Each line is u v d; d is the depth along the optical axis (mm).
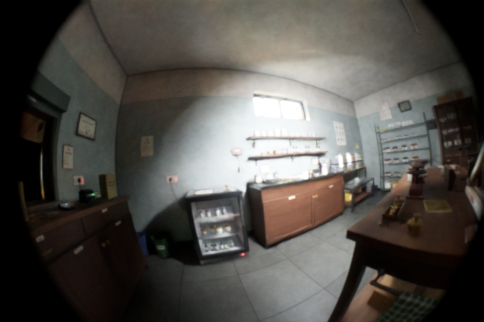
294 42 1429
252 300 722
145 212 1462
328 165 2130
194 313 531
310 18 945
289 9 854
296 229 1694
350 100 3285
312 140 2505
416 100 1385
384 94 2237
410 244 148
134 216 1388
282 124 2287
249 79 2139
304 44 1448
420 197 308
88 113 700
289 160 2281
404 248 156
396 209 326
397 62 1135
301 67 2042
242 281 971
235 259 1353
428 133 1162
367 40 1009
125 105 1406
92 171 828
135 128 1479
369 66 1601
